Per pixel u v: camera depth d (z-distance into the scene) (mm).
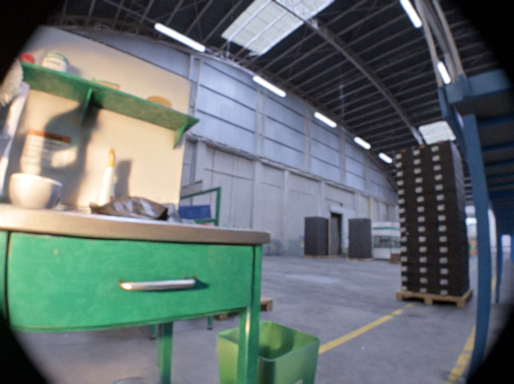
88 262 369
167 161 1082
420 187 3765
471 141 1174
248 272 575
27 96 743
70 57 846
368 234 13164
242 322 590
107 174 825
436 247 3456
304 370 856
